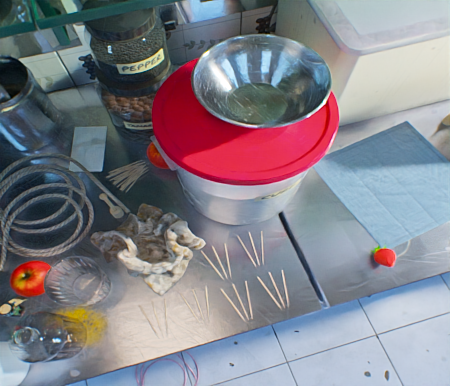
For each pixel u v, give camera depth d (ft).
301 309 2.326
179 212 2.595
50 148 2.815
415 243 2.484
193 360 4.808
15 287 2.222
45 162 2.768
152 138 2.714
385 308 5.032
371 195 2.620
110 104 2.539
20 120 2.480
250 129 1.841
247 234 2.525
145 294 2.375
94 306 2.350
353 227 2.535
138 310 2.336
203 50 3.147
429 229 2.518
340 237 2.508
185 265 2.437
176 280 2.401
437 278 5.182
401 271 2.412
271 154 1.787
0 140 2.678
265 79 1.927
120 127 2.653
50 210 2.614
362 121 2.875
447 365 4.745
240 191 2.085
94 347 2.254
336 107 1.879
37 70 2.868
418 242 2.487
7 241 2.528
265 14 2.973
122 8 0.955
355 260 2.444
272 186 2.095
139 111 2.511
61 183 2.656
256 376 4.724
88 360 2.226
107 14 0.959
